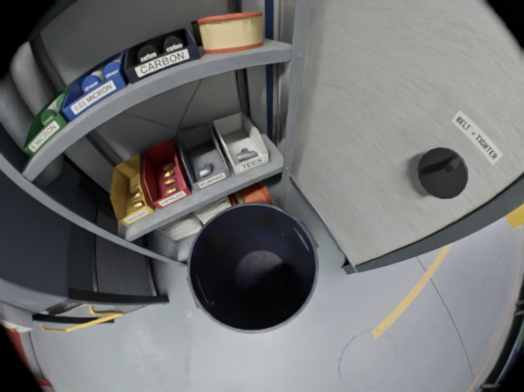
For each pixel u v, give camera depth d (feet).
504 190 0.435
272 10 1.328
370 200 1.708
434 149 0.777
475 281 2.346
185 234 2.727
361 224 2.016
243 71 1.883
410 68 0.720
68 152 1.304
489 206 0.547
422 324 2.160
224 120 2.032
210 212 2.598
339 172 2.024
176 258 2.631
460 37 0.303
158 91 0.708
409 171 1.126
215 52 0.824
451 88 0.549
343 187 2.076
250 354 2.171
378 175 1.467
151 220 1.586
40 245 0.675
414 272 2.743
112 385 1.386
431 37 0.463
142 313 2.387
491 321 1.584
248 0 1.140
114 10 0.580
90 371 1.381
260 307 2.132
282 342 2.281
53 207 0.683
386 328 2.254
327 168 2.225
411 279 2.677
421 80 0.702
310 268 1.518
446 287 2.455
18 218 0.468
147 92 0.676
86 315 1.490
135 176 1.895
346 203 2.152
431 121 0.785
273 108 2.707
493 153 0.456
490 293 2.029
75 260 1.163
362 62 1.016
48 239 0.796
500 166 0.432
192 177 1.780
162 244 3.137
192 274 1.372
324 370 1.981
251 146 2.097
